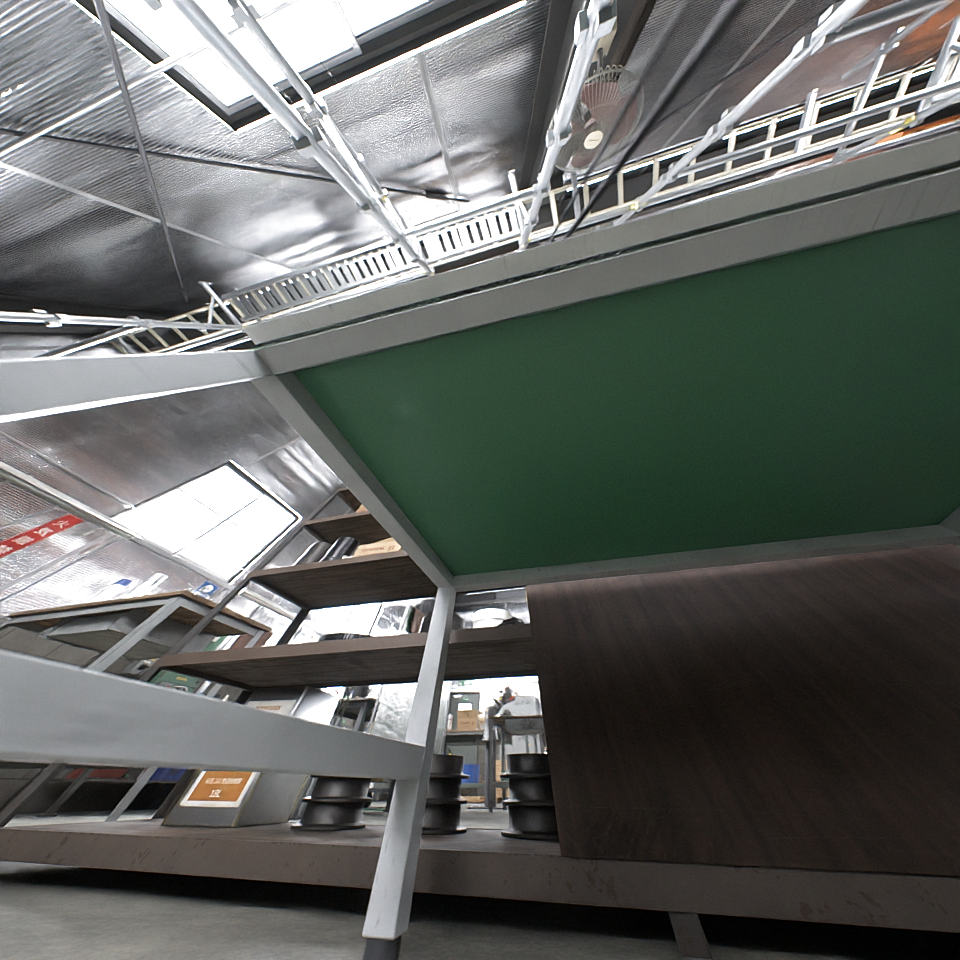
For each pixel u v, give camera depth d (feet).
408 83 5.469
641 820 1.574
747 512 2.302
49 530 8.806
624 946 1.318
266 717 0.964
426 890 1.541
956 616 2.063
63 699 0.606
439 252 7.124
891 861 1.308
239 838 1.967
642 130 0.562
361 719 8.794
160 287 10.995
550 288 1.165
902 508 2.256
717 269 1.174
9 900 1.766
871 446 1.855
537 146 8.270
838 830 1.409
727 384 1.580
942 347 1.441
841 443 1.841
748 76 7.694
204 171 6.265
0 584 7.788
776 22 6.224
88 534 9.526
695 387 1.593
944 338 1.413
